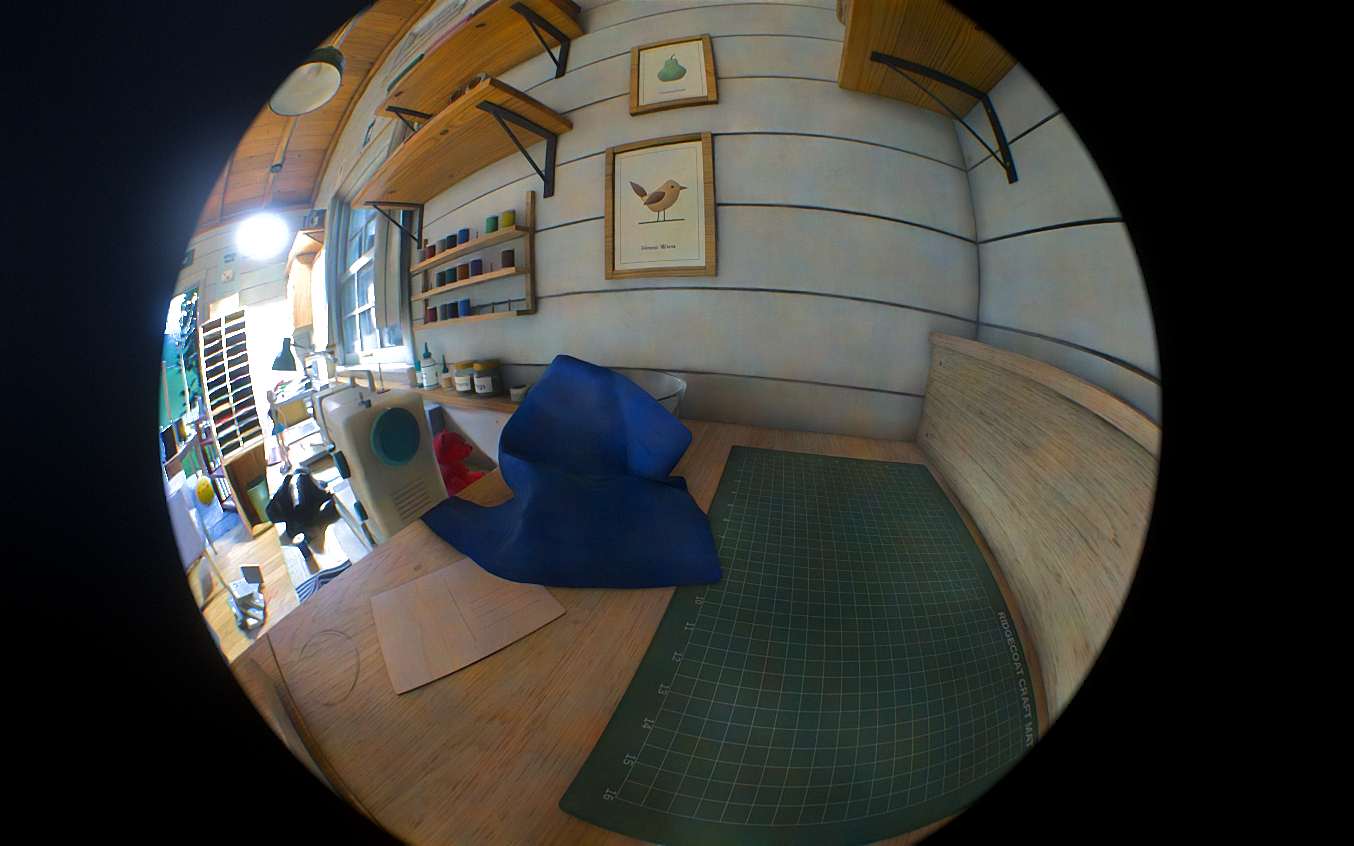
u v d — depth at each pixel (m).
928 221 0.320
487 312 0.656
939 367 0.358
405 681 0.104
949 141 0.233
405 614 0.156
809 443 0.458
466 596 0.191
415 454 0.346
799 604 0.190
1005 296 0.245
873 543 0.237
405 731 0.069
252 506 0.877
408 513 0.350
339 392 0.393
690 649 0.164
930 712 0.074
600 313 0.564
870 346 0.427
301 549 0.280
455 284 0.595
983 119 0.124
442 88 0.388
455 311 0.643
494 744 0.087
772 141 0.367
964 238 0.301
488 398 0.639
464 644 0.149
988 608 0.122
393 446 0.307
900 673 0.112
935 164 0.270
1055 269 0.121
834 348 0.449
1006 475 0.182
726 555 0.248
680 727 0.112
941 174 0.273
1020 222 0.162
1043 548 0.100
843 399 0.468
